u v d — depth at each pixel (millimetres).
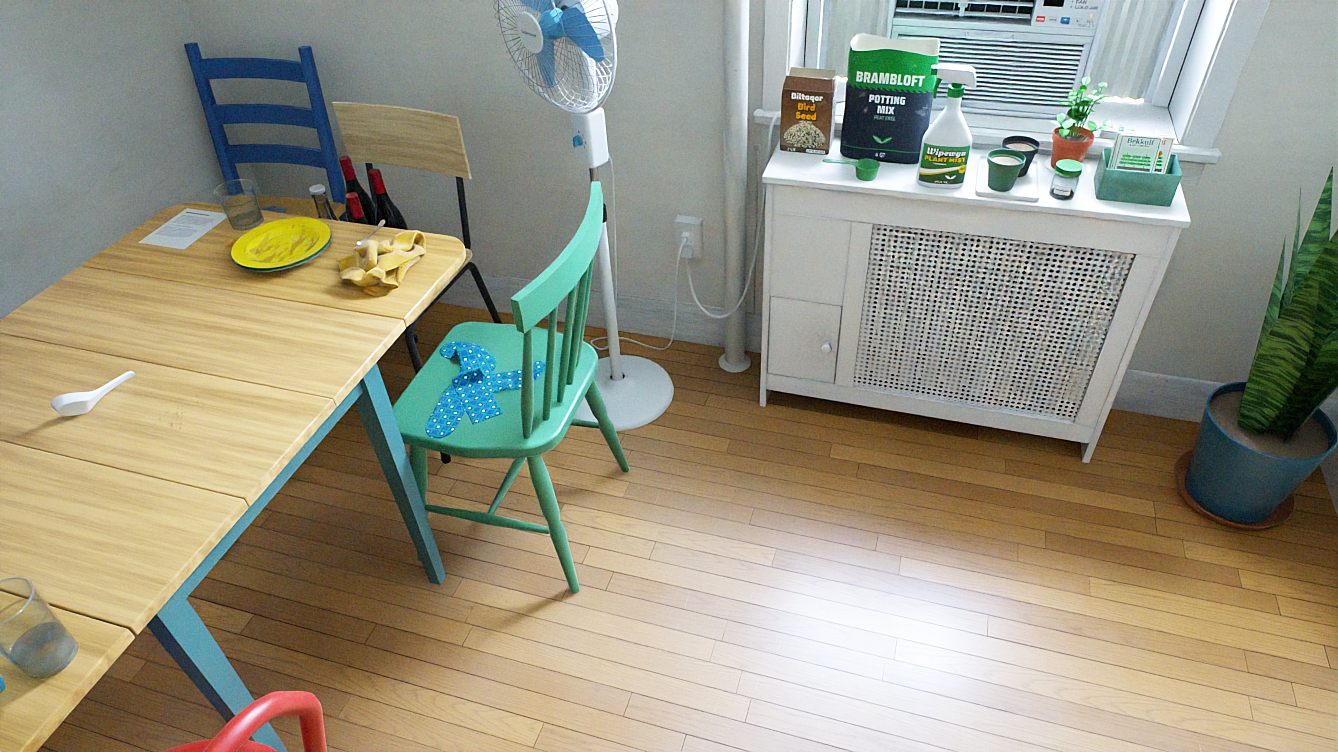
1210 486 2093
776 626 1951
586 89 1956
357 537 2201
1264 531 2093
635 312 2741
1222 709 1759
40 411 1483
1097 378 2110
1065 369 2135
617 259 2637
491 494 2293
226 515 1283
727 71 2049
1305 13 1716
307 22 2424
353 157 2355
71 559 1232
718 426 2454
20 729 1037
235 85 2646
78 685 1080
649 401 2505
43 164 2186
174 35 2492
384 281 1722
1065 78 2034
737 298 2474
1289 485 1987
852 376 2336
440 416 1861
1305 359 1783
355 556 2155
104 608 1165
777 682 1847
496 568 2108
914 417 2447
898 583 2025
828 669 1865
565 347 1761
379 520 2241
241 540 2210
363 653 1944
